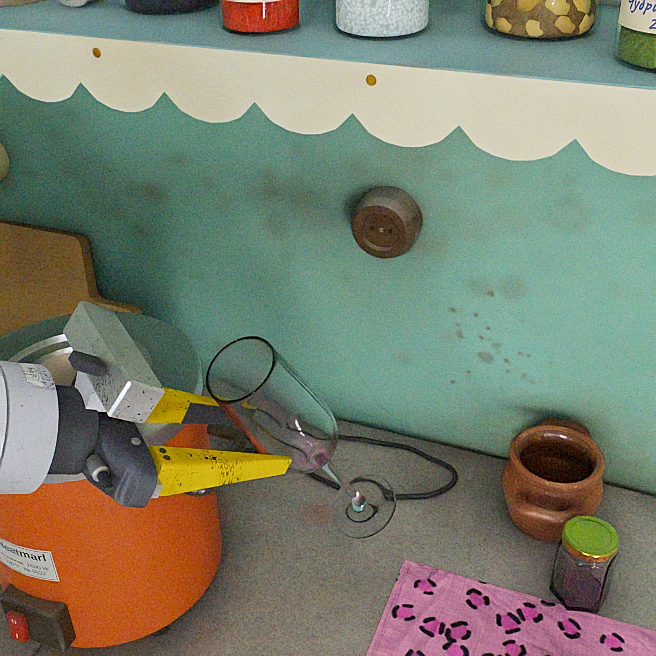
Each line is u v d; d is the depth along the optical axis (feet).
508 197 2.608
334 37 1.995
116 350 1.559
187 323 3.423
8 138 3.259
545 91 1.711
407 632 2.510
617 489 2.992
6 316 3.567
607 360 2.779
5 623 2.571
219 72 1.971
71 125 3.108
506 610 2.568
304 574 2.704
